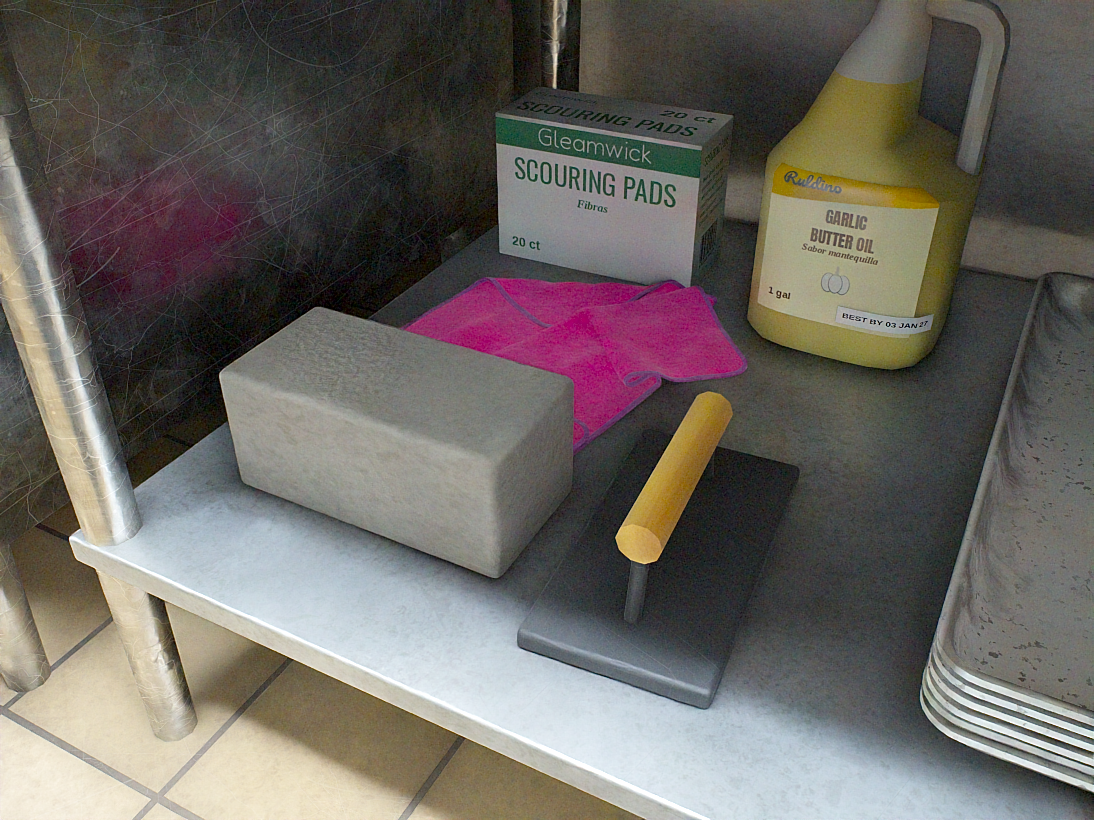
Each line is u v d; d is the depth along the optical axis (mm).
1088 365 728
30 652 758
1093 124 929
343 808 692
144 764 720
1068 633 516
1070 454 640
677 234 874
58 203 651
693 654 539
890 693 535
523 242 949
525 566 614
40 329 540
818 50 1011
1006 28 692
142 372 754
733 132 1095
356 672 552
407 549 627
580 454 707
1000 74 709
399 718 755
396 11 907
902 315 759
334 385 613
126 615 662
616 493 650
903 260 736
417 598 592
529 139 890
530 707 528
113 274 706
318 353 644
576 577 587
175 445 1034
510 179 920
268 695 772
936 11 704
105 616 838
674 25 1066
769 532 619
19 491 683
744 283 918
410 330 843
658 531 528
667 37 1077
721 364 800
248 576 607
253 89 777
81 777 711
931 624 576
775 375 791
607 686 539
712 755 503
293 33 799
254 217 816
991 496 575
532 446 590
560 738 512
